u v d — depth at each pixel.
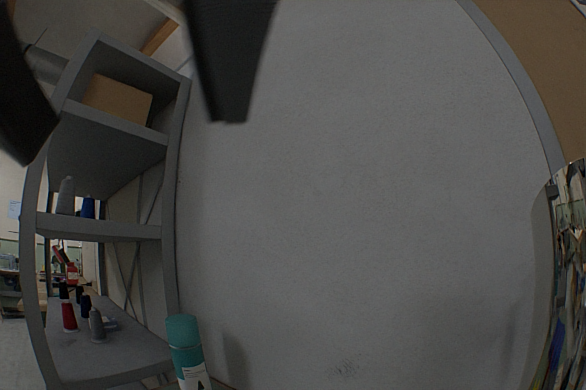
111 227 0.363
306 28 0.424
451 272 0.237
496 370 0.166
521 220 0.198
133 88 0.485
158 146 0.524
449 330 0.221
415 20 0.301
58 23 0.675
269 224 0.381
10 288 1.012
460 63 0.258
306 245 0.342
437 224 0.257
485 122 0.236
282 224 0.368
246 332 0.372
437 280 0.244
